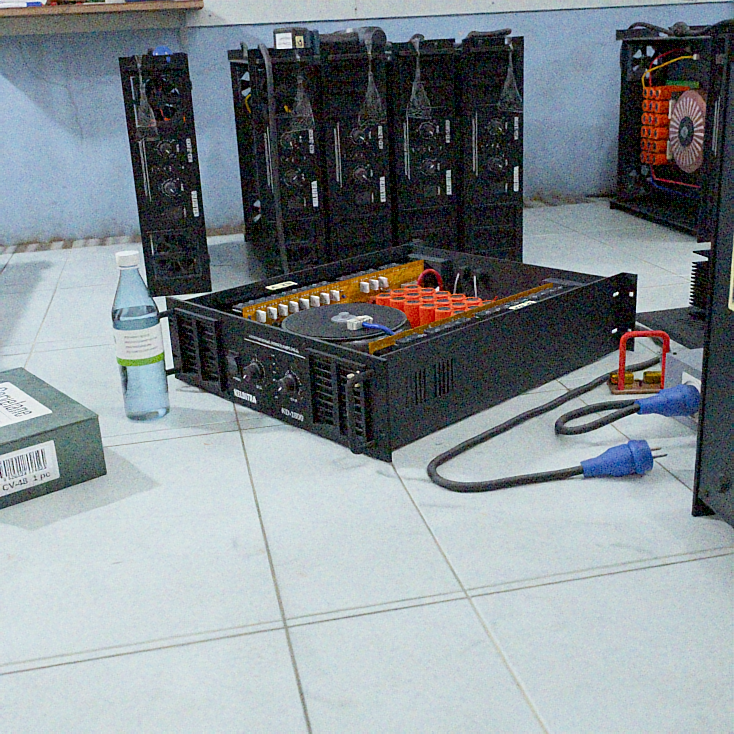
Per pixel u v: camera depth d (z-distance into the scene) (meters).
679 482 1.140
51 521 1.124
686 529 1.034
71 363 1.689
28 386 1.329
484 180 2.160
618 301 1.565
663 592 0.922
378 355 1.292
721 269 0.953
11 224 2.737
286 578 0.980
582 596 0.923
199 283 2.114
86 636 0.900
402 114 2.102
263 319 1.517
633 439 1.264
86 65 2.647
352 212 2.127
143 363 1.375
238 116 2.490
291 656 0.855
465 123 2.111
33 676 0.846
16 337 1.861
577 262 2.224
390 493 1.150
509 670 0.824
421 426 1.290
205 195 2.827
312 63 2.022
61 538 1.083
